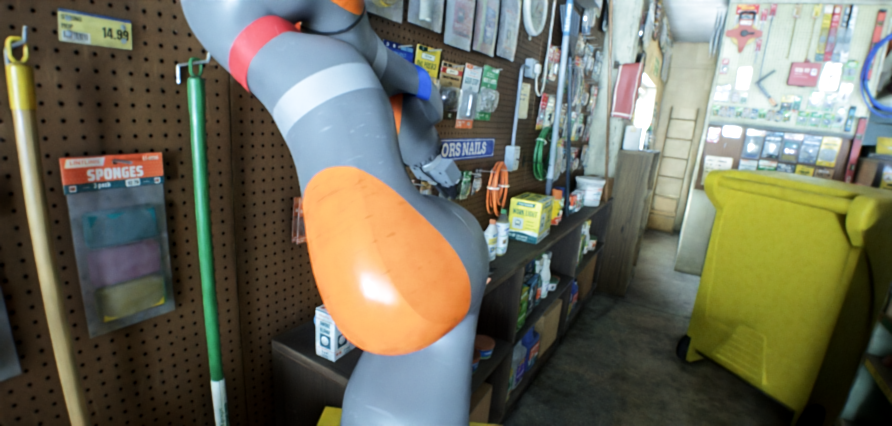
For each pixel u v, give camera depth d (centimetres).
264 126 88.5
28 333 59.0
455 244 43.8
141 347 74.8
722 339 243.7
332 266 40.2
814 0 349.4
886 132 493.3
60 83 56.9
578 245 267.7
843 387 210.5
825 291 193.4
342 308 40.0
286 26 48.6
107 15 60.0
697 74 591.9
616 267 372.1
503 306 185.1
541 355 247.7
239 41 46.7
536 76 205.2
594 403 226.1
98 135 62.6
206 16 47.7
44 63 54.7
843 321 189.6
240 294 91.8
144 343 75.2
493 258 171.4
